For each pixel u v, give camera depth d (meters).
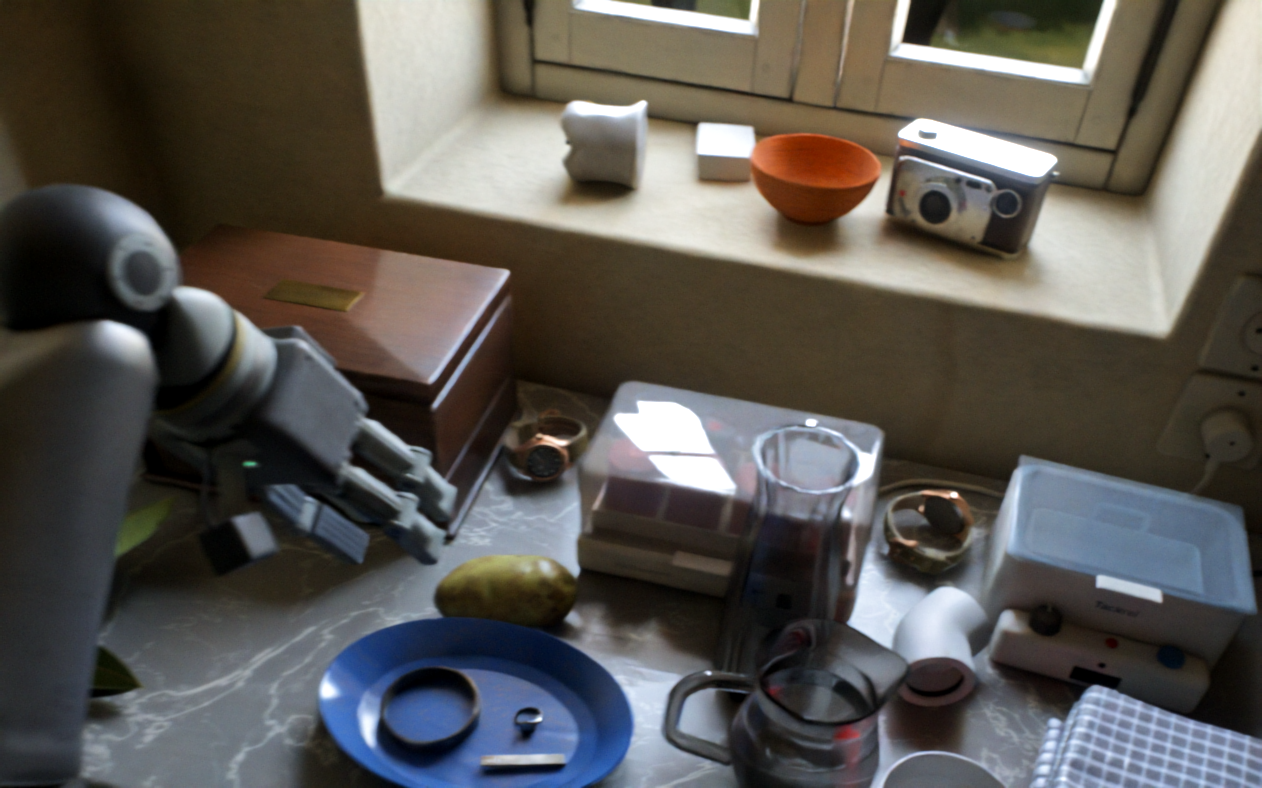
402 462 0.579
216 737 0.686
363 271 0.852
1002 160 0.882
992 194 0.881
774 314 0.915
